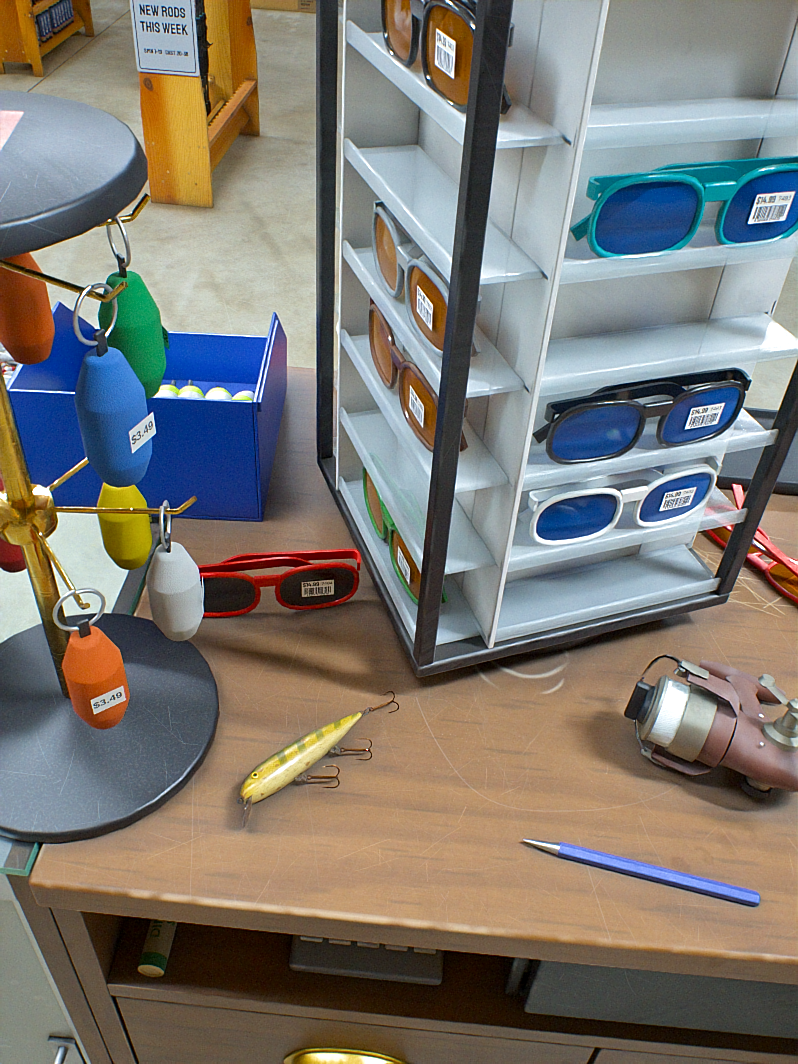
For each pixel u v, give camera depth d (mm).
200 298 2971
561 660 694
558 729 646
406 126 588
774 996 598
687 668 595
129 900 546
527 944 542
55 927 605
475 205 421
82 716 508
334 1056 702
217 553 760
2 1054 843
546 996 624
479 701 661
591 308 548
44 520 502
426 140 583
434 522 544
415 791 604
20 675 637
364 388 707
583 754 632
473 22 414
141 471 444
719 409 582
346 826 582
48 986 731
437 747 630
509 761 625
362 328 673
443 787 607
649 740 610
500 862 569
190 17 3063
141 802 575
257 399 717
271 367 801
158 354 487
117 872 551
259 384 731
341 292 648
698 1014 624
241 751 619
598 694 671
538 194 462
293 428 895
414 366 565
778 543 806
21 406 717
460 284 446
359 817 587
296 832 577
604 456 578
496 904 549
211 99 4013
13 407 718
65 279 3021
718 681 595
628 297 552
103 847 563
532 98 450
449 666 639
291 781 598
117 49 4983
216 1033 703
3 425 465
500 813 595
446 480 525
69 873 549
